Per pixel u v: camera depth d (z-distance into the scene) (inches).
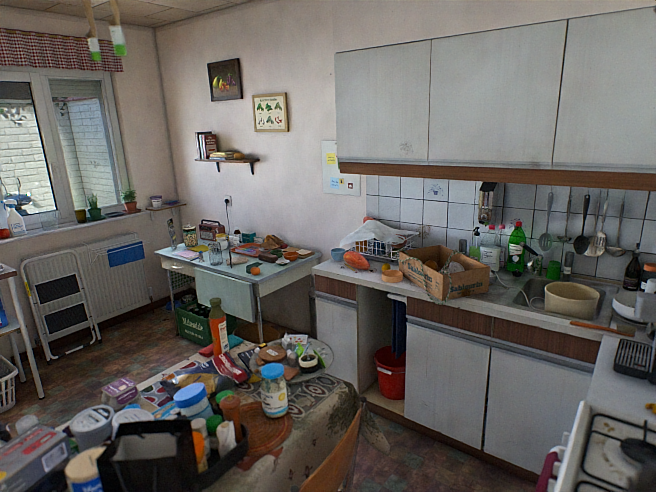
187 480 40.49
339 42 90.77
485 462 85.34
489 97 75.60
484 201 89.60
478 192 93.57
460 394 82.58
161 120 153.25
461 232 98.21
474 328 77.32
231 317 137.15
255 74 123.91
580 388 68.74
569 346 68.14
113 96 141.41
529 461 77.35
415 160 87.06
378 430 59.80
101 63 132.83
